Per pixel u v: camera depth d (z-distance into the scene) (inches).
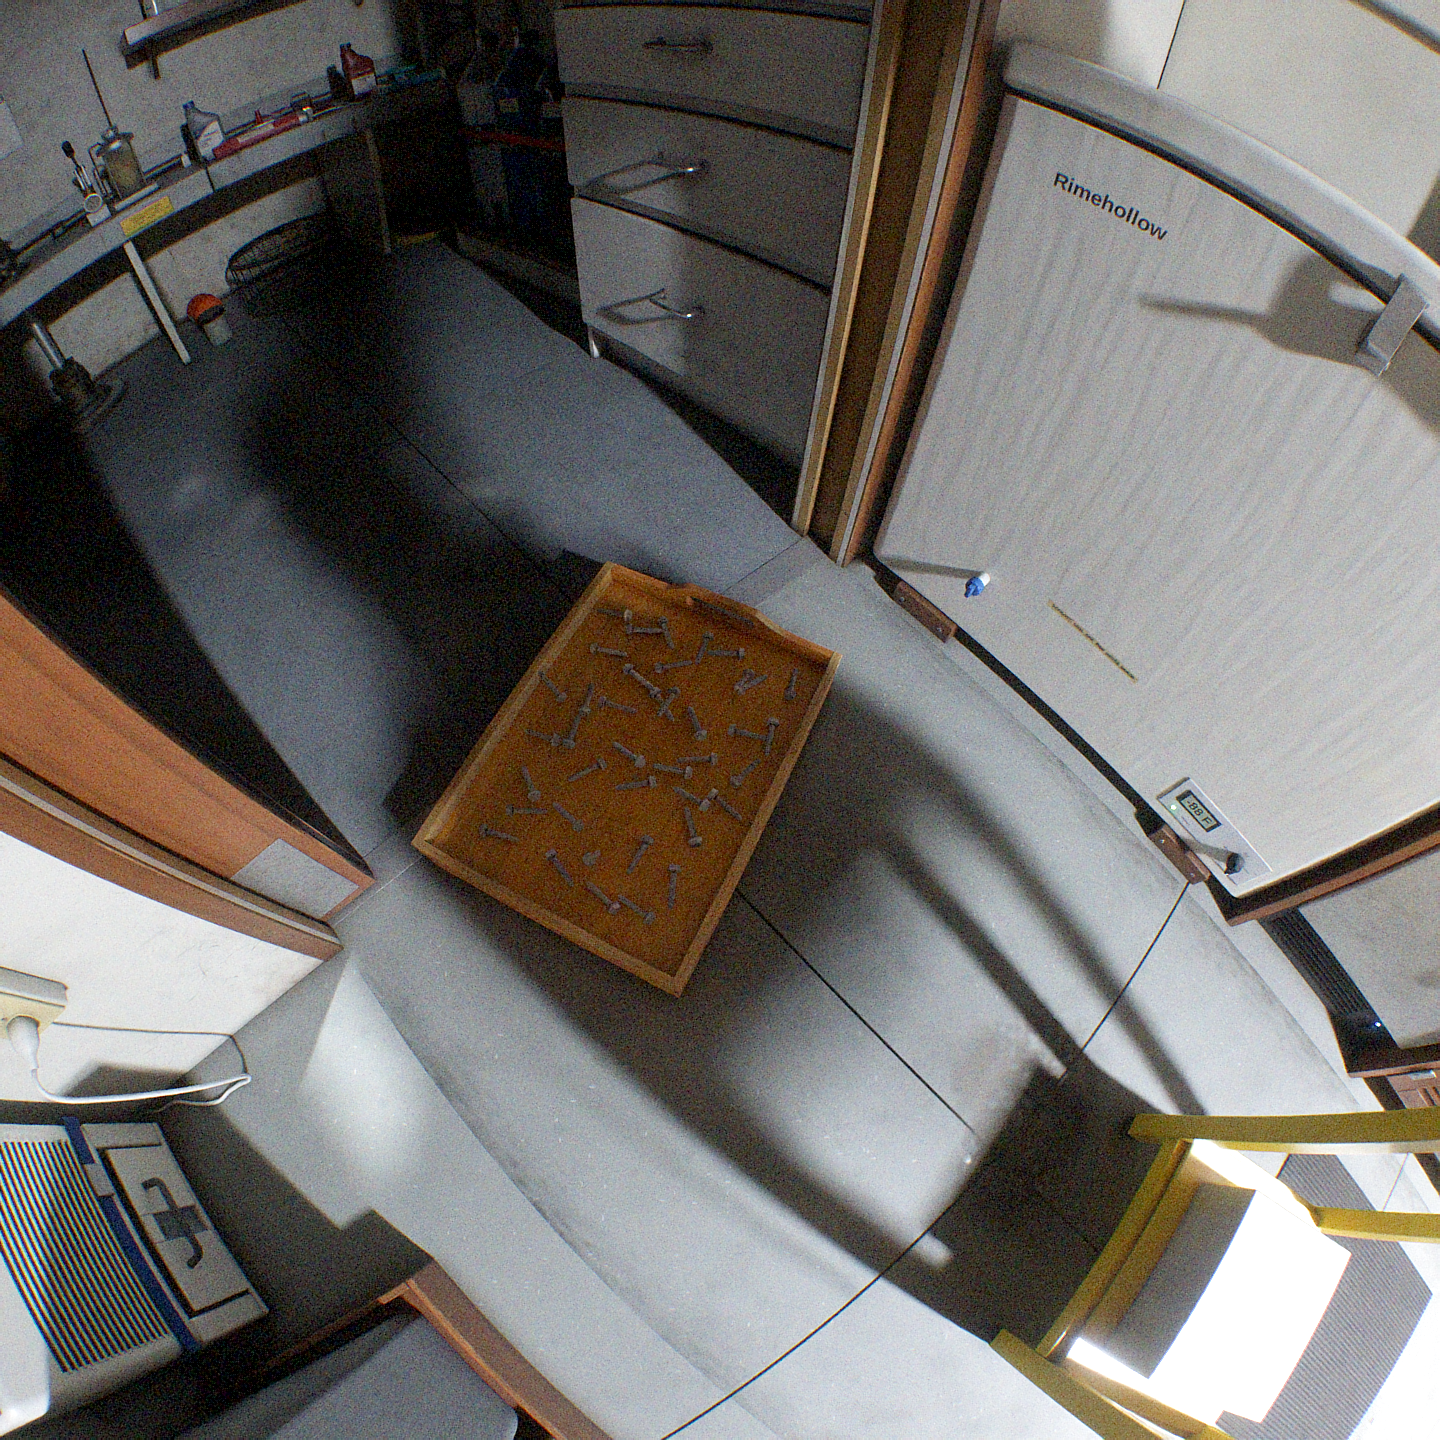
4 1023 13.87
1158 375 19.39
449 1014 30.37
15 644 11.06
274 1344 21.04
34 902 14.12
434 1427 15.15
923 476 33.59
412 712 37.99
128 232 38.86
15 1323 8.67
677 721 34.82
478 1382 20.01
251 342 61.34
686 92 26.10
